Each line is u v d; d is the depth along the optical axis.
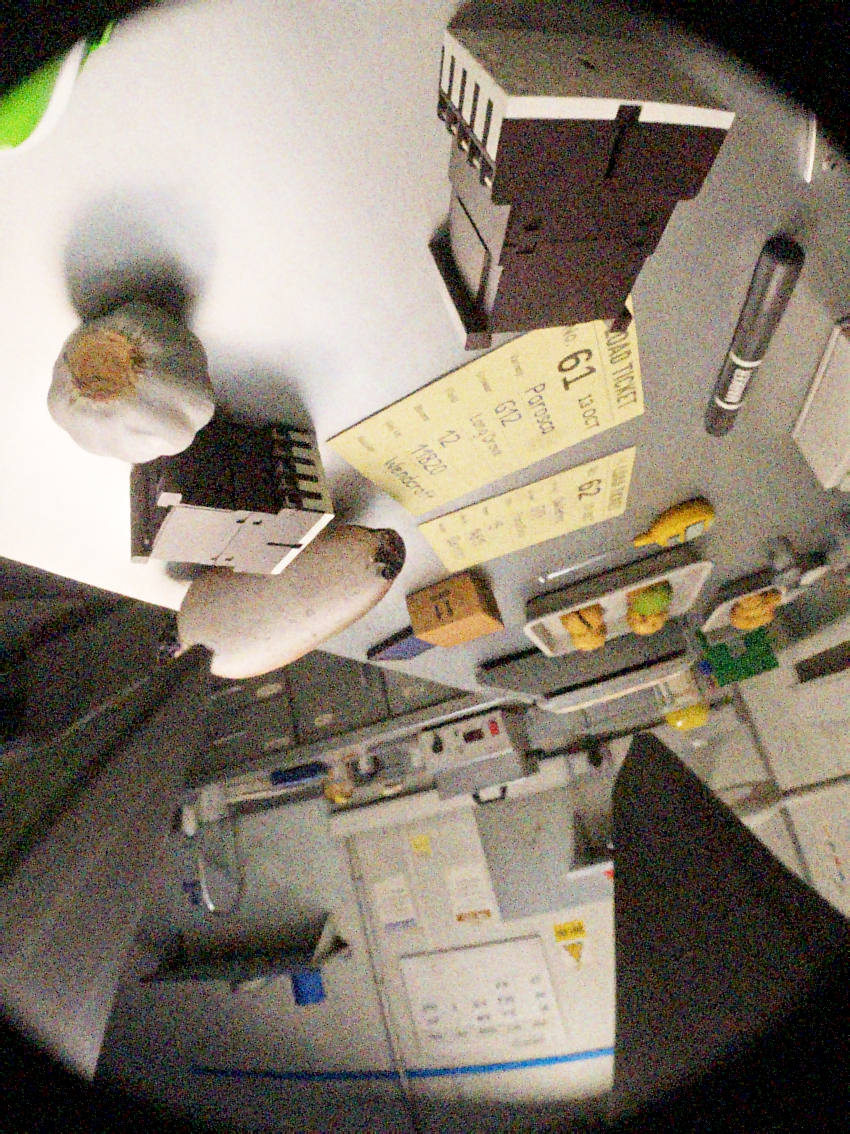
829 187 0.172
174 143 0.124
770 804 0.530
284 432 0.235
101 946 0.051
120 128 0.116
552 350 0.230
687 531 0.442
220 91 0.115
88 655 2.102
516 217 0.120
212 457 0.210
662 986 0.057
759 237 0.193
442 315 0.200
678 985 0.054
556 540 0.443
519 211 0.119
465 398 0.246
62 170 0.121
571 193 0.117
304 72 0.116
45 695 2.141
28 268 0.141
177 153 0.126
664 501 0.423
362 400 0.233
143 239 0.145
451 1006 1.790
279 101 0.121
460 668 0.858
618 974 0.066
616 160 0.111
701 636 1.089
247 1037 2.029
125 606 2.175
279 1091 1.908
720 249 0.196
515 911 1.825
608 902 1.722
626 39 0.119
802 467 0.430
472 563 0.441
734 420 0.296
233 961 2.101
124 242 0.144
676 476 0.385
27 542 0.264
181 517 0.200
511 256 0.130
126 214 0.137
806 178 0.165
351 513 0.320
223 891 2.279
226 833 2.360
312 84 0.119
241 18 0.101
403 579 0.440
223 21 0.100
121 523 0.271
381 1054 1.823
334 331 0.195
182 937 2.287
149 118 0.116
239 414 0.222
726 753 1.724
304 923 2.100
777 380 0.295
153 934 2.354
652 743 0.074
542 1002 1.686
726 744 1.732
